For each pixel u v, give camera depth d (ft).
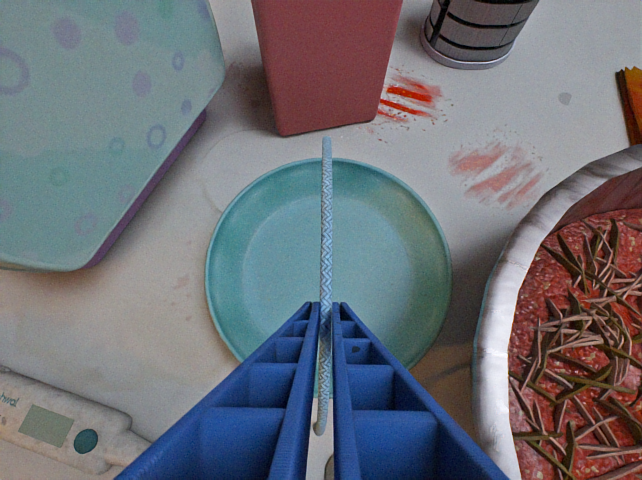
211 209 0.797
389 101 0.901
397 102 0.903
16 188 0.426
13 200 0.428
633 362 0.484
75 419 0.604
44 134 0.430
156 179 0.797
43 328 0.706
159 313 0.718
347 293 0.717
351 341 0.198
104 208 0.560
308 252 0.746
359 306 0.708
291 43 0.613
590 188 0.497
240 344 0.639
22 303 0.722
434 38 0.970
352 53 0.664
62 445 0.591
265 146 0.855
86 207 0.528
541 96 0.913
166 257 0.758
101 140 0.505
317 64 0.669
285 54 0.632
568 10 1.020
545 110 0.898
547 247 0.589
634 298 0.574
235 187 0.816
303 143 0.859
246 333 0.666
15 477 0.619
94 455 0.586
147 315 0.716
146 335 0.703
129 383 0.673
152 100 0.560
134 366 0.683
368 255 0.745
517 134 0.873
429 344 0.618
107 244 0.741
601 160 0.514
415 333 0.661
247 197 0.730
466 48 0.890
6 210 0.426
